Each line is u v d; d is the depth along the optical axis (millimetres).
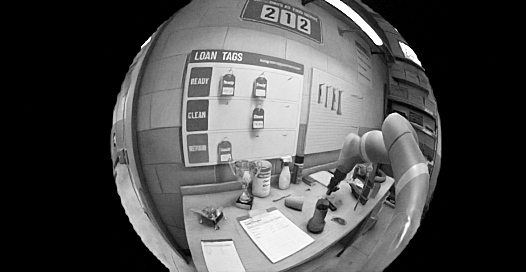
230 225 582
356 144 667
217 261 349
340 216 681
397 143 269
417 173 168
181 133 659
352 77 1223
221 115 739
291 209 754
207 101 679
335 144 1278
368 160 524
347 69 1159
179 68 545
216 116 726
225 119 756
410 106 1532
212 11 470
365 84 1383
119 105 1294
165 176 647
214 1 410
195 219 556
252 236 532
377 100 1649
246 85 760
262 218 659
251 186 930
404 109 1717
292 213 720
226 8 506
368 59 1353
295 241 519
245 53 695
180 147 672
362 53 1258
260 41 722
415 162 191
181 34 449
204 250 384
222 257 379
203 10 424
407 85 1490
